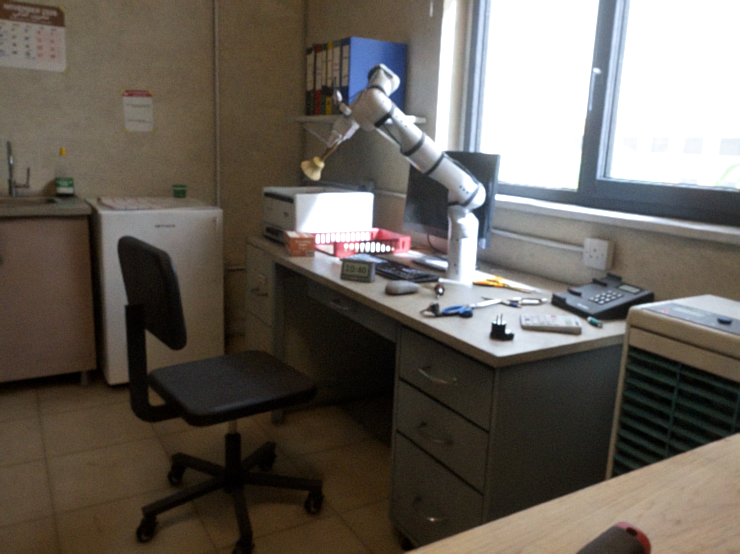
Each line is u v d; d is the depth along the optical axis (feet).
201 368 6.523
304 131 12.377
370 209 9.198
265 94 11.834
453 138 8.833
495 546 1.621
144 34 10.564
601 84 6.645
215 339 10.138
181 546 6.021
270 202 9.368
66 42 10.010
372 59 8.801
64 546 5.955
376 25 9.797
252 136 11.872
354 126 7.027
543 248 7.109
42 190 10.266
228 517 6.508
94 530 6.211
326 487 7.141
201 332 9.993
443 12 8.340
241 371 6.483
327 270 7.033
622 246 6.197
